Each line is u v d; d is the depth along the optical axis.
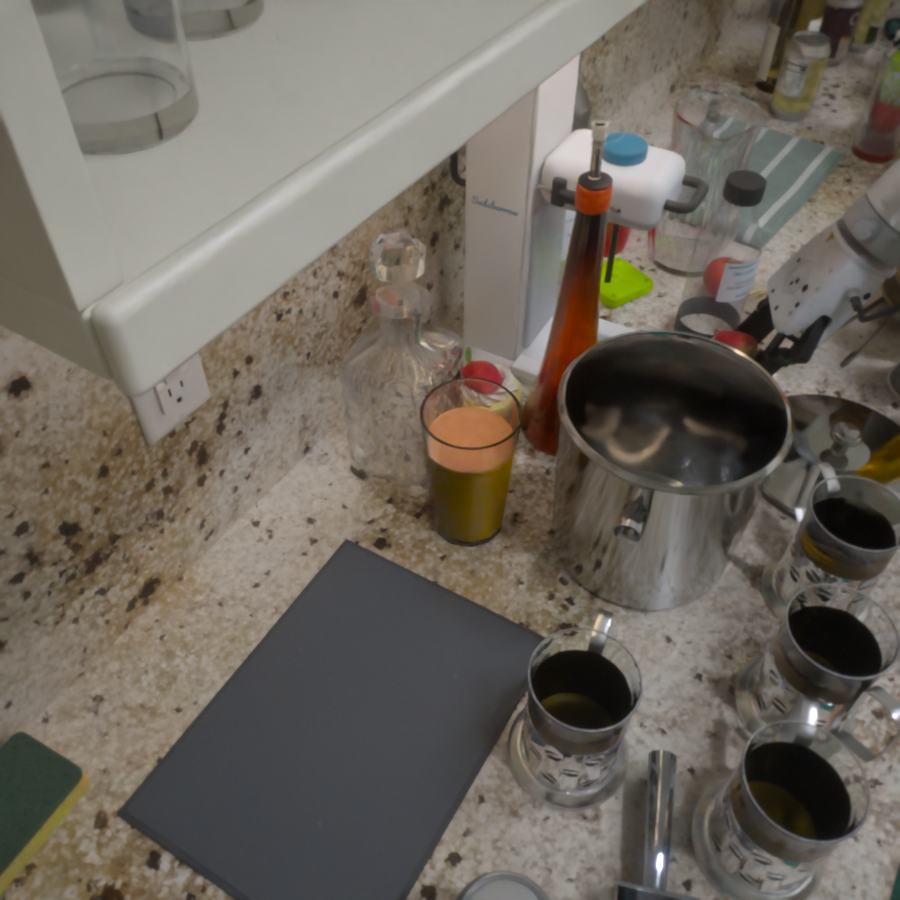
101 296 0.279
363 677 0.722
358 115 0.367
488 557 0.811
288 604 0.775
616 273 1.092
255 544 0.820
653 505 0.655
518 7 0.449
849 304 0.823
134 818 0.643
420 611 0.765
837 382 0.978
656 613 0.770
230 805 0.649
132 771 0.671
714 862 0.617
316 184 0.329
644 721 0.701
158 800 0.652
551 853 0.631
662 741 0.690
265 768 0.669
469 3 0.453
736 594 0.784
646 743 0.688
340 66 0.400
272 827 0.639
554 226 0.900
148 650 0.743
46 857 0.628
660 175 0.780
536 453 0.902
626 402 0.811
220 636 0.753
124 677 0.726
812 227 1.193
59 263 0.261
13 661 0.651
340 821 0.642
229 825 0.639
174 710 0.706
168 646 0.746
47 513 0.620
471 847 0.634
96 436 0.631
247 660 0.733
